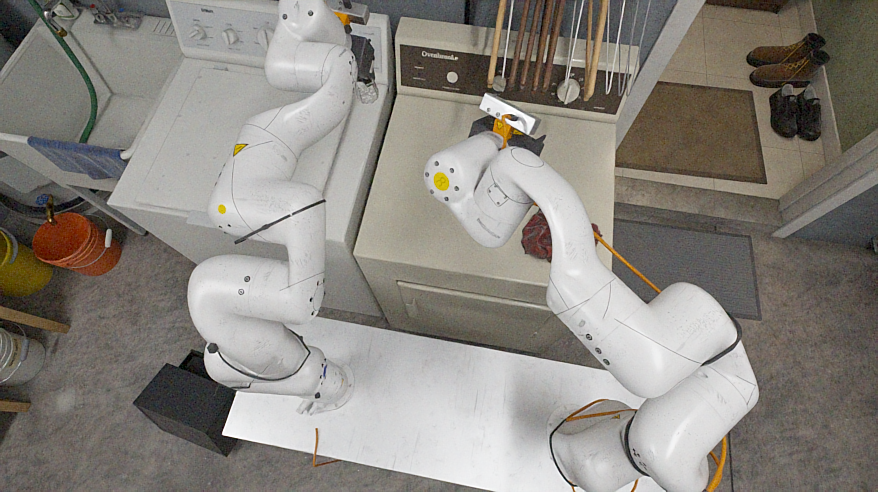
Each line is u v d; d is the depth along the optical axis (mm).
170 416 1573
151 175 1241
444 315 1553
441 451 1044
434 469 1029
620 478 654
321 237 589
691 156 2251
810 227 2096
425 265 1162
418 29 1255
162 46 1558
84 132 1761
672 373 461
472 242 1186
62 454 1818
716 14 2652
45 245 1987
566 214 502
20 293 2044
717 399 512
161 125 1335
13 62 1511
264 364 659
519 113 633
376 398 1090
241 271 585
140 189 1224
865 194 1811
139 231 2142
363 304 1799
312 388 826
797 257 2154
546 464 1033
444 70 1295
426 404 1085
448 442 1052
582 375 1111
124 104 1842
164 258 2153
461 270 1155
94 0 1574
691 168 2223
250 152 573
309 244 563
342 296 1737
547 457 1039
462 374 1112
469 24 1395
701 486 518
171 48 1559
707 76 2466
